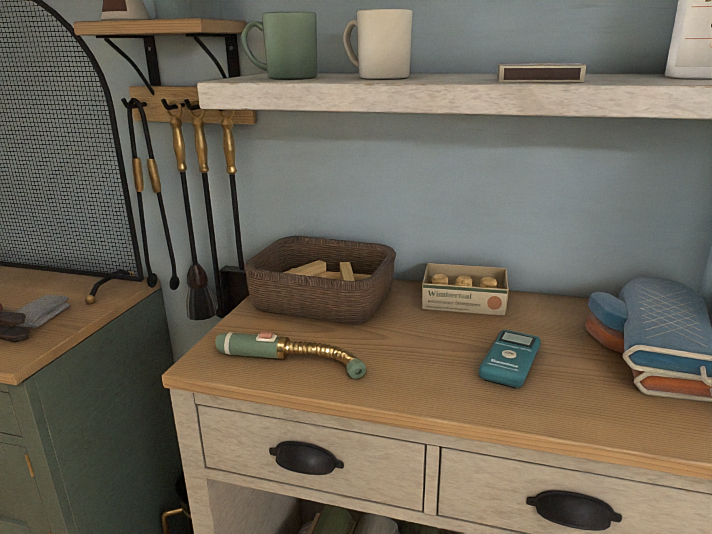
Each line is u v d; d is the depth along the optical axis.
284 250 1.126
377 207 1.103
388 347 0.890
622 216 0.982
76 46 1.055
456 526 0.797
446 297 0.994
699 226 0.954
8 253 1.427
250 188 1.165
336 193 1.116
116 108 1.182
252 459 0.861
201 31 0.899
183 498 1.368
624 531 0.723
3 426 1.029
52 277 1.331
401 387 0.788
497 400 0.756
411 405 0.749
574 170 0.976
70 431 1.083
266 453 0.848
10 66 1.112
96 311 1.159
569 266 1.041
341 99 0.794
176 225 1.251
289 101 0.817
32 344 1.035
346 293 0.927
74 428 1.092
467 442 0.738
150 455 1.345
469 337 0.916
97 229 1.206
